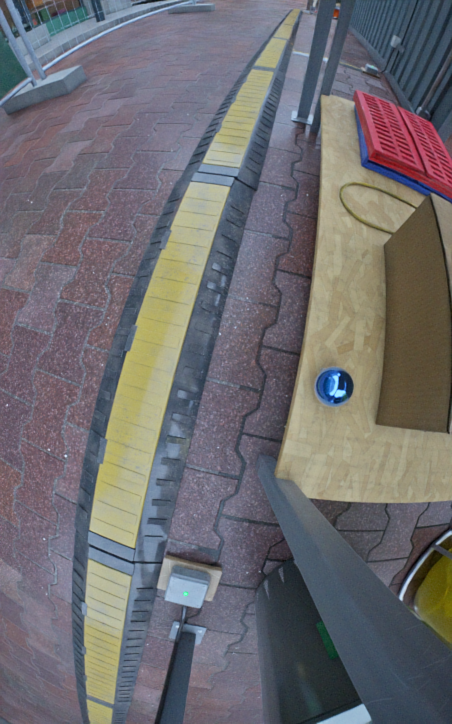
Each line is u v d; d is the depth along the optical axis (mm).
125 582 411
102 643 343
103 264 636
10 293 628
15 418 545
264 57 909
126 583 411
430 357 263
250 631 405
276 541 477
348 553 140
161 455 498
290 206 666
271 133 752
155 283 567
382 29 818
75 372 572
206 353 561
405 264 349
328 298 410
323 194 463
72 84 925
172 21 1476
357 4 1064
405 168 426
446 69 359
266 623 299
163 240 592
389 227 446
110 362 563
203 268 573
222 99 822
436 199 267
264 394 555
